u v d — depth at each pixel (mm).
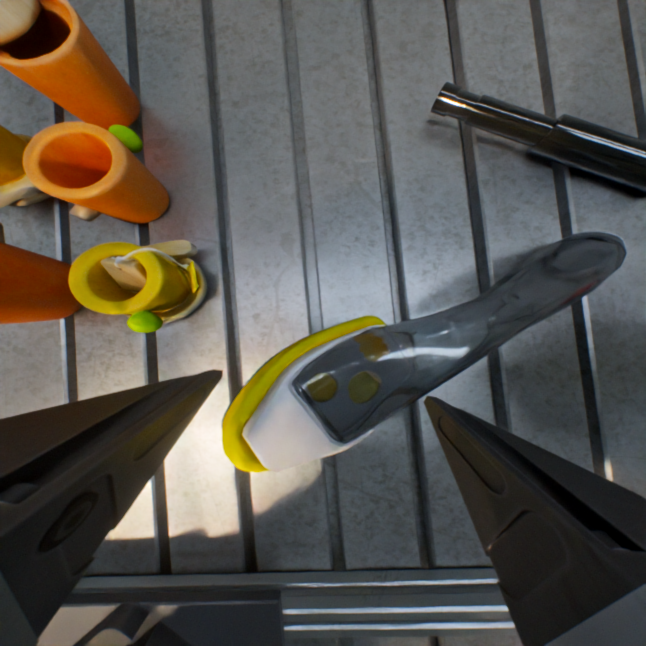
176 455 144
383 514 139
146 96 153
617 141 121
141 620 112
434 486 138
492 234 143
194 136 151
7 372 149
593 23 146
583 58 145
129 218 138
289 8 165
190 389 67
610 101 143
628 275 139
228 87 152
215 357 145
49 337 149
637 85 146
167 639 111
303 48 151
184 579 137
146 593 120
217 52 153
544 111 153
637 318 138
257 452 57
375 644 136
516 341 140
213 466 143
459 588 127
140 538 143
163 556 146
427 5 150
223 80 152
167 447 59
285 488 141
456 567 136
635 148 121
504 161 144
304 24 152
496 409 149
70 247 159
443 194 145
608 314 139
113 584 136
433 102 147
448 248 143
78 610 116
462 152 147
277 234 147
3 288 104
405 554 137
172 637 113
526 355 139
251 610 114
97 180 134
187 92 153
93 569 143
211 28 167
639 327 138
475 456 63
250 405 69
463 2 149
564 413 138
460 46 150
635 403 136
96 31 156
